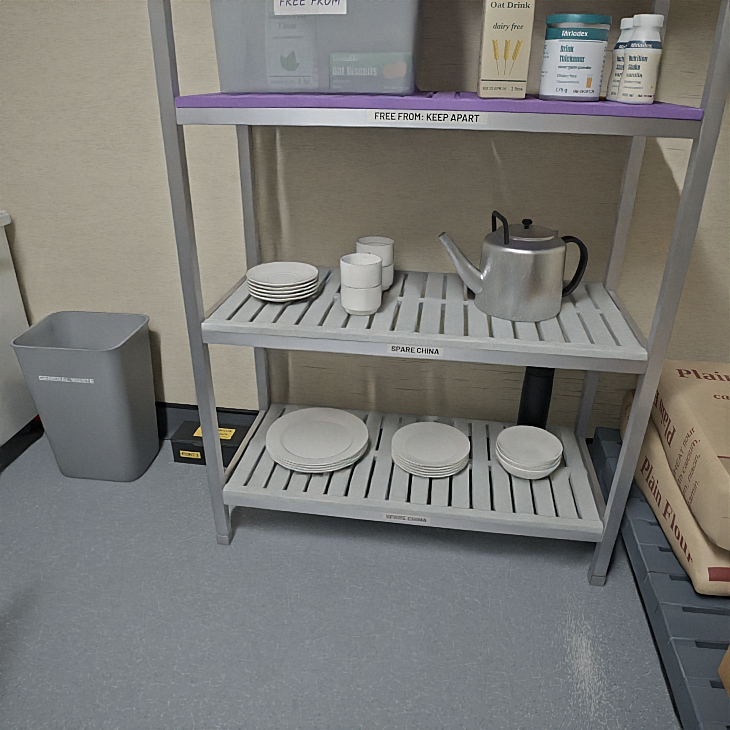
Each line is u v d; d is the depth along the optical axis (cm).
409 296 129.0
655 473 120.5
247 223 143.3
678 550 107.8
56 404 150.7
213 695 106.6
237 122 97.2
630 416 112.7
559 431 156.3
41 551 138.1
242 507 153.7
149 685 108.0
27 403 169.8
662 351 103.9
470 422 159.9
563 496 132.2
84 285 164.9
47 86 141.2
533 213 138.4
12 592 126.7
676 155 128.0
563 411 160.6
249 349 166.3
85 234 157.7
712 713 82.8
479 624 121.4
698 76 120.4
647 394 108.0
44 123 145.5
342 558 138.0
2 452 173.8
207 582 130.9
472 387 161.4
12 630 117.8
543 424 147.4
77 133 145.5
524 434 144.2
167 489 159.8
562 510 128.0
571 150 130.9
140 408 159.2
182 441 166.6
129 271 160.8
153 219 153.0
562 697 106.4
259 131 139.1
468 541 143.2
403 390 165.0
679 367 125.2
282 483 135.9
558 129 90.6
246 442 152.7
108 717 102.0
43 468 167.2
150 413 166.0
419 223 143.5
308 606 125.4
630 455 114.3
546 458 138.6
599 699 105.9
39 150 148.9
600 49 88.6
